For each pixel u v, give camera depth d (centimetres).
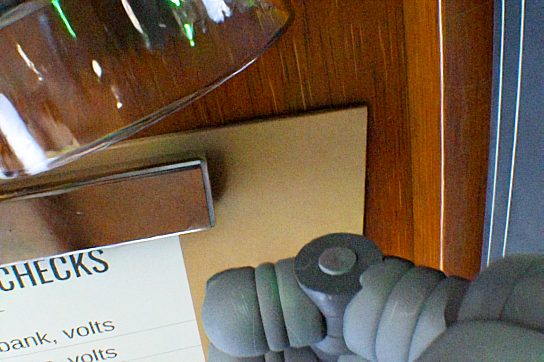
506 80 14.7
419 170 19.9
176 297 21.2
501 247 17.9
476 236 19.9
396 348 6.6
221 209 19.4
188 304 21.5
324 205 20.4
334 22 17.0
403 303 6.6
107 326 21.1
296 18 16.7
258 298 7.5
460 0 14.6
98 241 17.4
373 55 17.9
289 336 7.4
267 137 18.3
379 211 21.7
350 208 20.8
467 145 17.4
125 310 20.9
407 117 19.6
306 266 7.6
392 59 18.2
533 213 15.3
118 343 21.7
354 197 20.5
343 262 7.5
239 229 20.1
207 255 20.4
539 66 13.0
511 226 16.8
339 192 20.2
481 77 16.1
